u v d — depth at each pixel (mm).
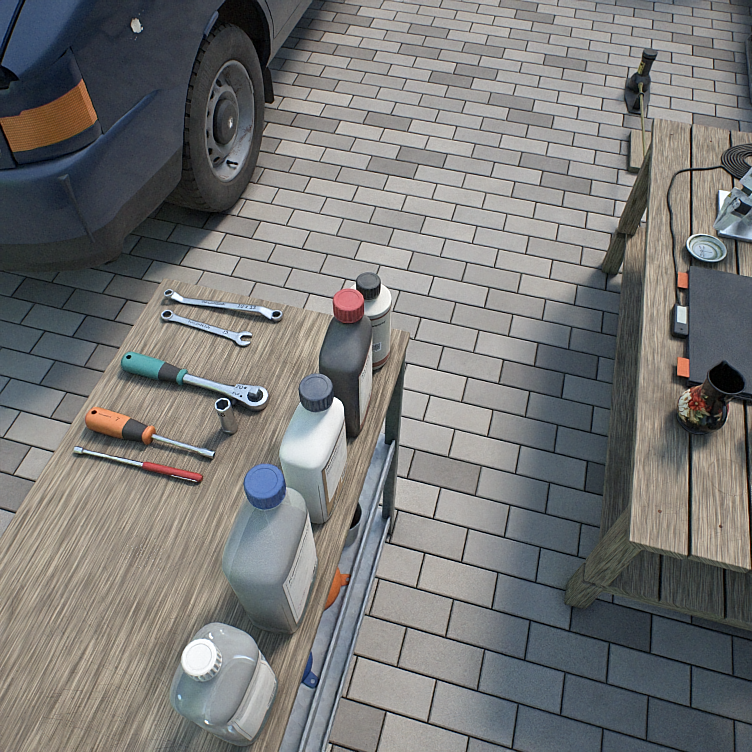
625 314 2002
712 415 1275
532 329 2210
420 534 1795
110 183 1760
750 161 1845
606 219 2524
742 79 3092
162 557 886
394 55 3183
